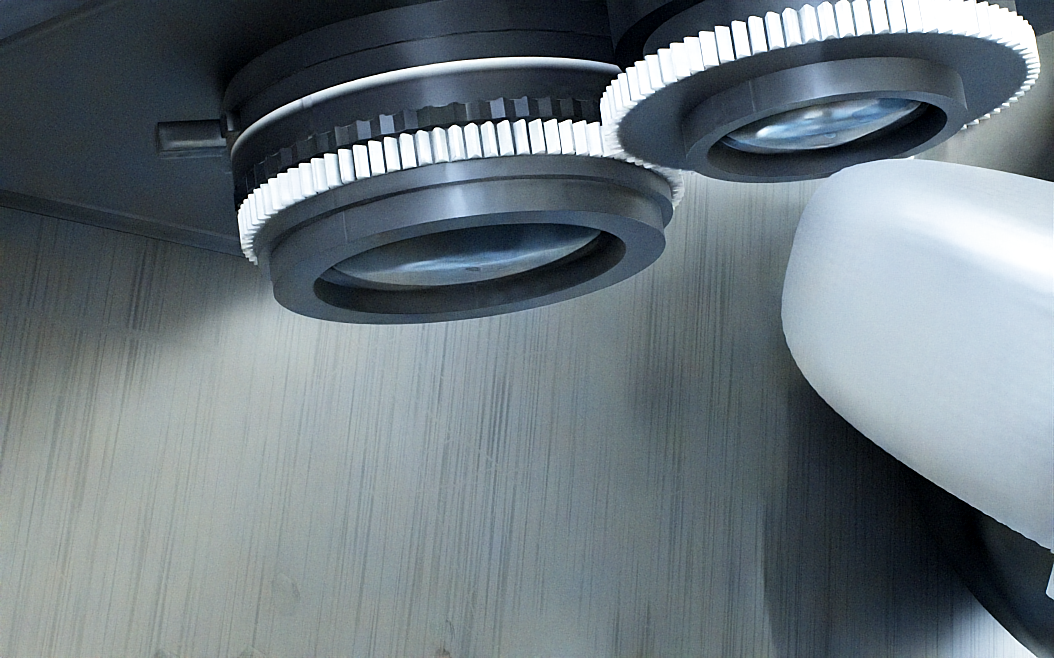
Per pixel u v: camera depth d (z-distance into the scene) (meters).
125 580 0.321
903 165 0.224
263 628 0.338
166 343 0.337
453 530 0.373
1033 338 0.207
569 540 0.394
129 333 0.332
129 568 0.322
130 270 0.335
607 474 0.406
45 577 0.311
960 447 0.213
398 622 0.359
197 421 0.338
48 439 0.317
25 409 0.315
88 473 0.321
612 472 0.407
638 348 0.421
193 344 0.341
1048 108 0.426
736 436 0.437
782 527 0.442
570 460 0.399
